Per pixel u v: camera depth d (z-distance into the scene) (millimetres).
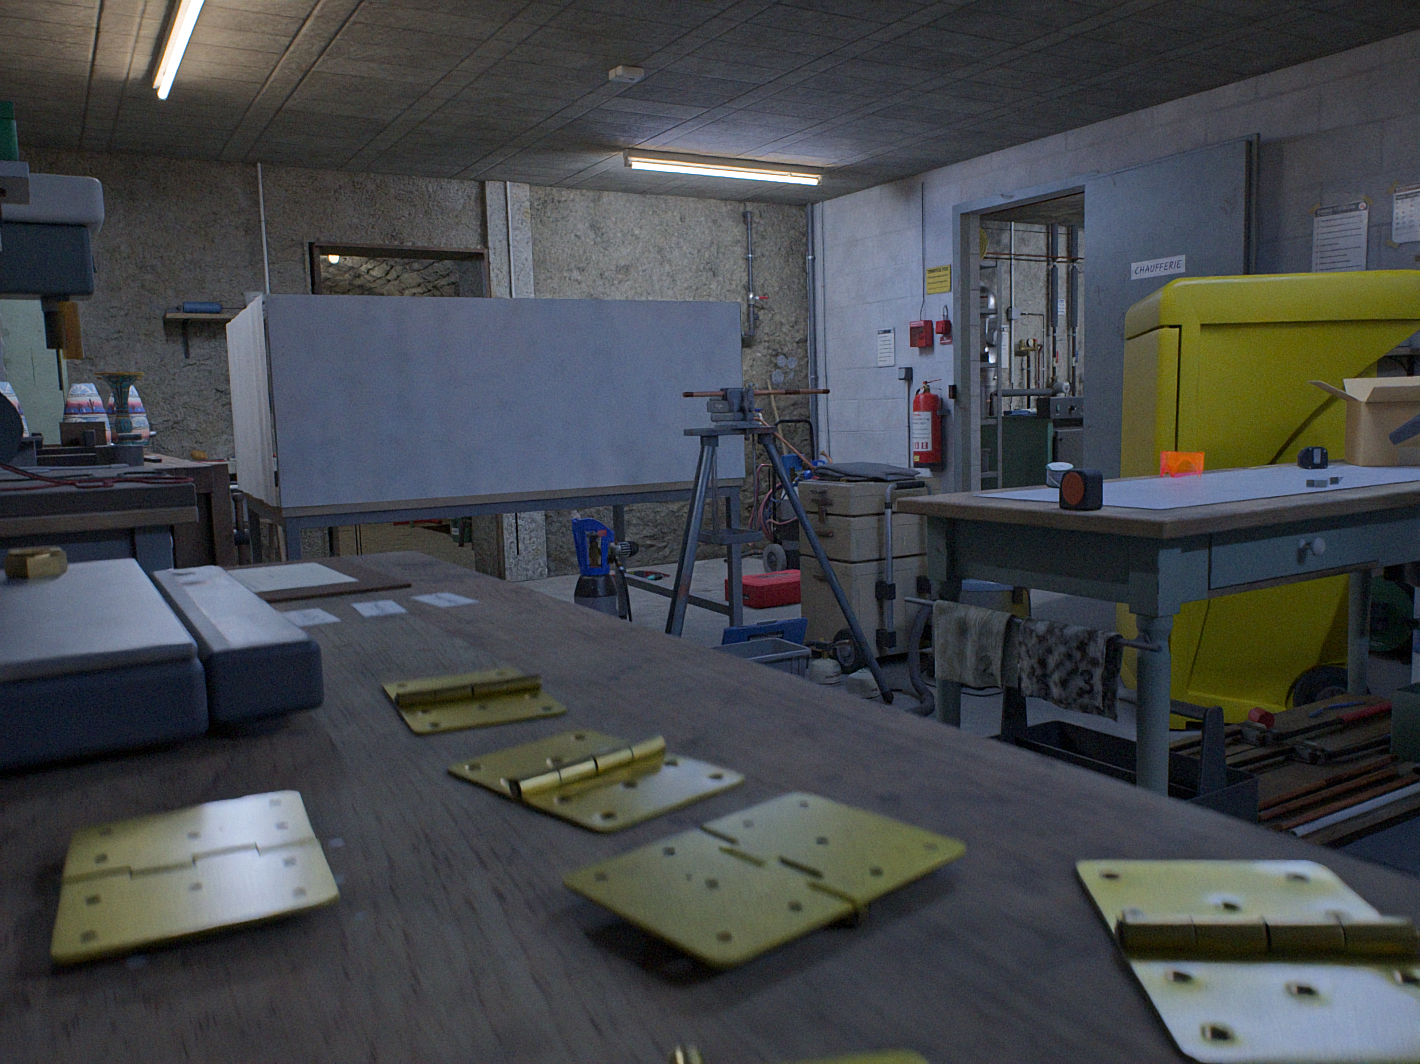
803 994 263
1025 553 1981
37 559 678
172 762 459
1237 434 3149
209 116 4800
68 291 2391
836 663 3933
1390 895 304
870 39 4061
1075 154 5537
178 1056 245
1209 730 1883
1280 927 273
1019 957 277
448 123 5042
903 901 310
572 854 350
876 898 312
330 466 3527
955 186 6259
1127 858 334
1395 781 2251
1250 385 3126
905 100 4901
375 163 5789
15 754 434
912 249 6606
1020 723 2285
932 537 2160
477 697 542
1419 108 4169
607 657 628
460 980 274
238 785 427
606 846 356
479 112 4874
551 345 3835
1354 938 270
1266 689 3225
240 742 484
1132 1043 239
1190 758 2087
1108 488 2213
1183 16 3921
